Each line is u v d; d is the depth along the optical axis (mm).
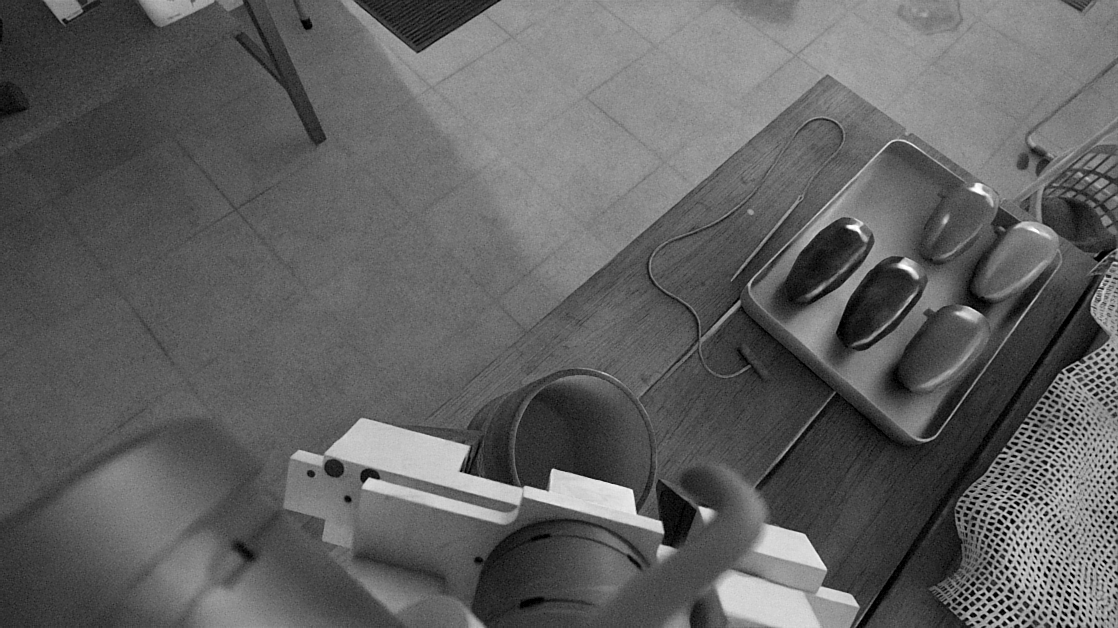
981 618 460
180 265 1367
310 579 70
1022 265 542
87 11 1274
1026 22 1925
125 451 59
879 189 629
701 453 500
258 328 1314
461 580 172
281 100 1592
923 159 626
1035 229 555
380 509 167
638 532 163
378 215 1458
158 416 1219
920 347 511
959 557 471
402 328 1336
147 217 1415
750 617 148
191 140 1518
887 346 551
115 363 1261
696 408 517
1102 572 450
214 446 70
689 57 1759
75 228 1390
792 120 667
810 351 518
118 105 1550
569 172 1551
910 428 518
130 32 1261
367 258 1406
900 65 1802
